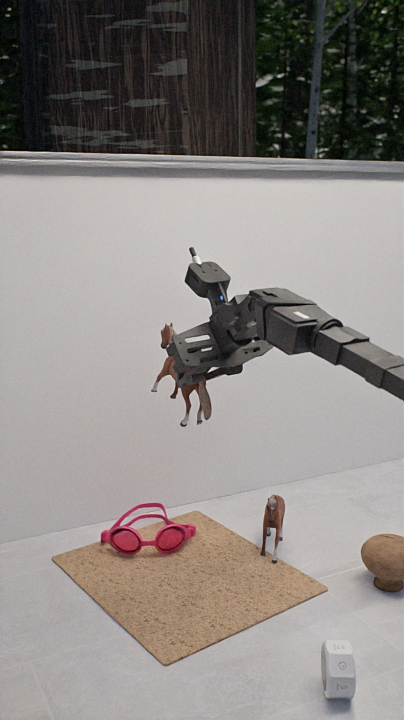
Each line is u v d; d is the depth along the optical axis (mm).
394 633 963
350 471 1530
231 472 1401
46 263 1152
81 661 905
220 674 881
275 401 1414
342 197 1389
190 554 1169
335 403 1485
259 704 828
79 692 848
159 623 980
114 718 806
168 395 1302
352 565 1141
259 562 1143
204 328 909
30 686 858
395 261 1482
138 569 1122
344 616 1002
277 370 1401
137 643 942
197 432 1346
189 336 891
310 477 1495
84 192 1157
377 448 1566
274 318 763
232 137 1669
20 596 1052
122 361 1247
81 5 1506
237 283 1321
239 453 1400
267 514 1150
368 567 1056
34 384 1183
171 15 1466
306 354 1426
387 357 704
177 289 1267
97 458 1263
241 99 1688
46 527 1245
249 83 1713
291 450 1457
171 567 1128
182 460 1344
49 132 4970
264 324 777
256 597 1043
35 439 1203
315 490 1432
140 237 1216
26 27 4915
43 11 4804
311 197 1356
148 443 1303
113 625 981
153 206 1215
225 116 1632
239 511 1337
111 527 1229
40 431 1205
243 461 1408
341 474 1513
